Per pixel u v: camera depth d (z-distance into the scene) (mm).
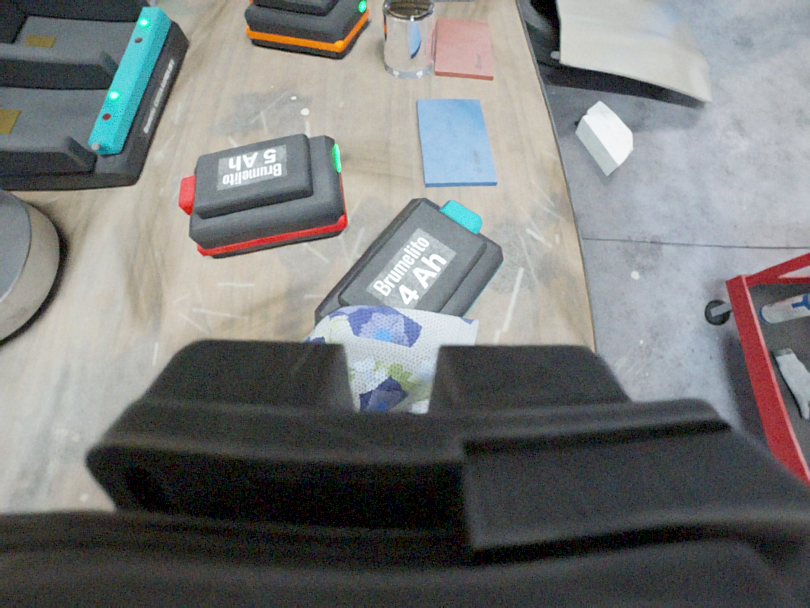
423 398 156
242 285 267
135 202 290
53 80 284
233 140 310
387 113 319
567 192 299
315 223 251
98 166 269
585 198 1349
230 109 322
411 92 328
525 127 317
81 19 323
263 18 314
